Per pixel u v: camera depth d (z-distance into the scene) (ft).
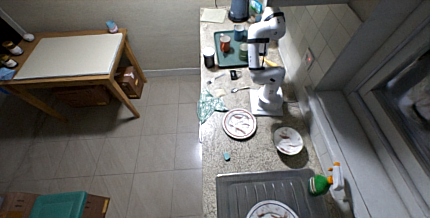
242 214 2.557
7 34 7.895
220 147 3.082
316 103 2.878
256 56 2.605
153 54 6.966
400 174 2.119
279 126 3.284
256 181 2.787
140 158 6.004
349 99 2.847
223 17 5.180
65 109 7.101
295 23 3.499
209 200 2.644
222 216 2.525
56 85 4.988
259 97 3.287
